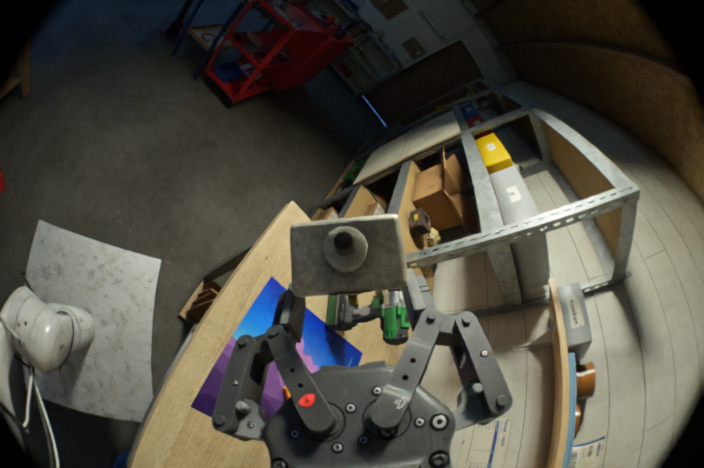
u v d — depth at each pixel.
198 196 1.240
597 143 0.779
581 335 0.352
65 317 0.143
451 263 1.104
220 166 1.396
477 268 0.972
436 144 1.209
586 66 0.664
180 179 1.160
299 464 0.063
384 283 0.137
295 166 1.941
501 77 2.433
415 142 1.438
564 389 0.292
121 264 0.389
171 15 1.038
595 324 0.434
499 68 2.342
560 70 1.079
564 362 0.333
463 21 2.009
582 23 0.366
